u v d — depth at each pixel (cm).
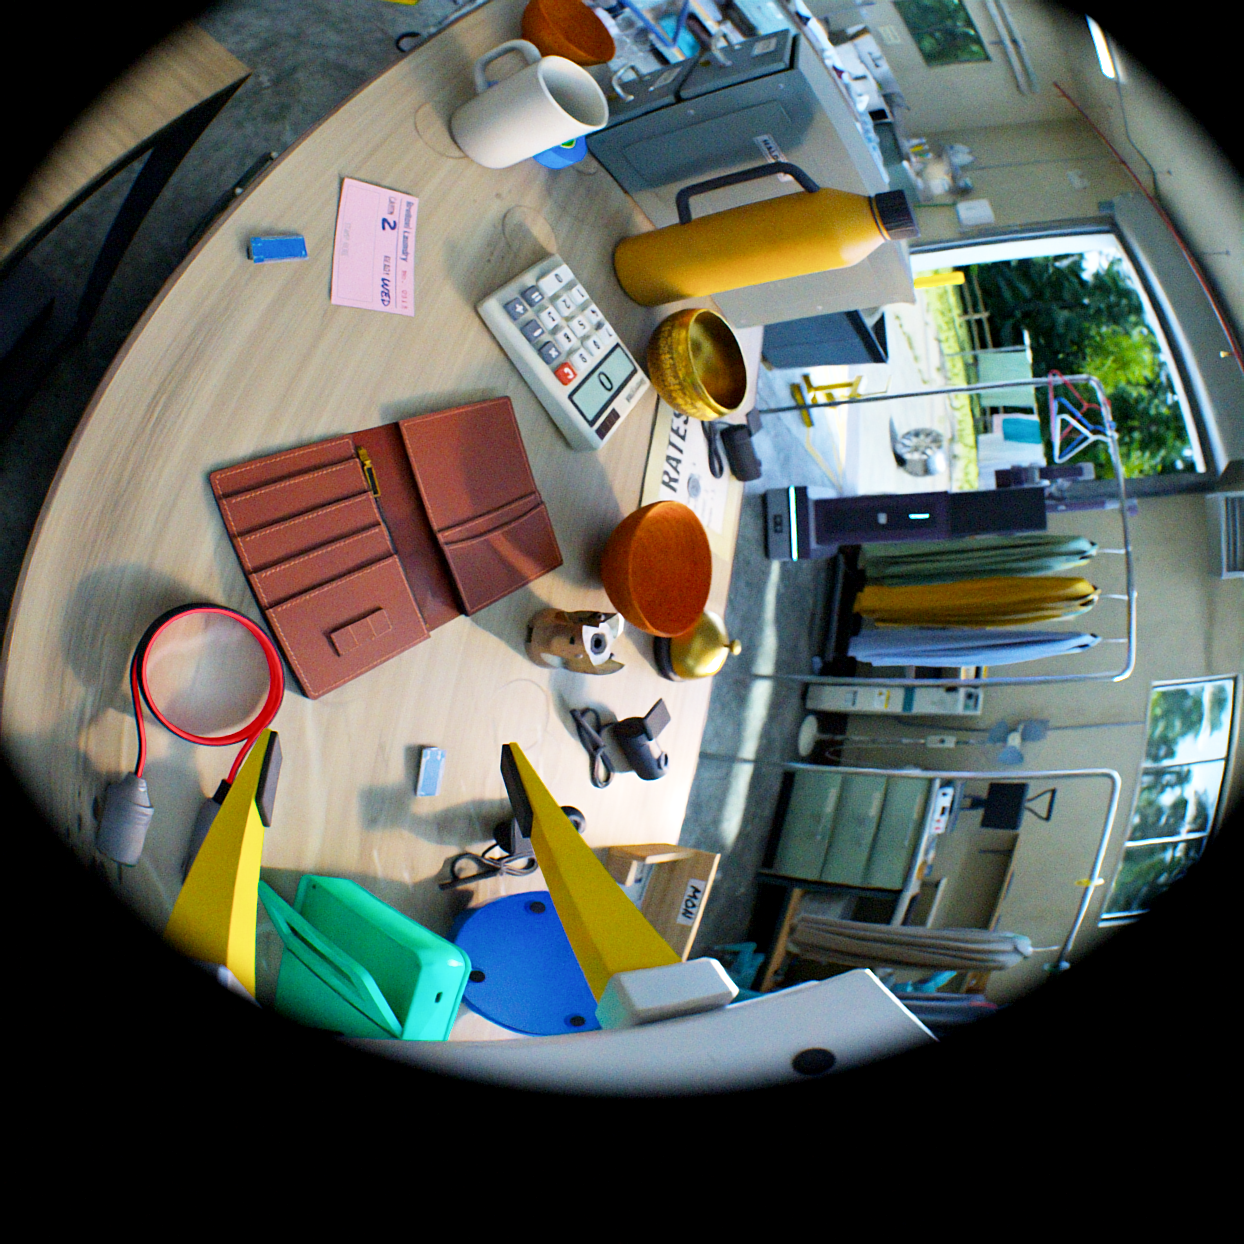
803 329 259.2
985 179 498.0
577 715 44.5
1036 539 146.2
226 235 25.6
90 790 16.5
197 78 27.6
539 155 46.2
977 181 502.6
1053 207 439.0
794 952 253.7
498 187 43.1
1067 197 433.5
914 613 173.2
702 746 242.6
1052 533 341.8
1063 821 248.4
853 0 411.3
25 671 15.6
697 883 48.3
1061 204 434.9
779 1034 5.2
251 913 7.5
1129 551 143.4
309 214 29.9
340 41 117.0
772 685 303.7
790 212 45.1
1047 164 461.0
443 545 36.6
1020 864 247.9
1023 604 153.3
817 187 44.2
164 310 23.1
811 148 47.5
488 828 36.6
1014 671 317.0
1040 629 319.6
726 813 256.9
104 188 74.8
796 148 47.8
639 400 56.5
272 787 11.5
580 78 38.1
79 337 73.1
